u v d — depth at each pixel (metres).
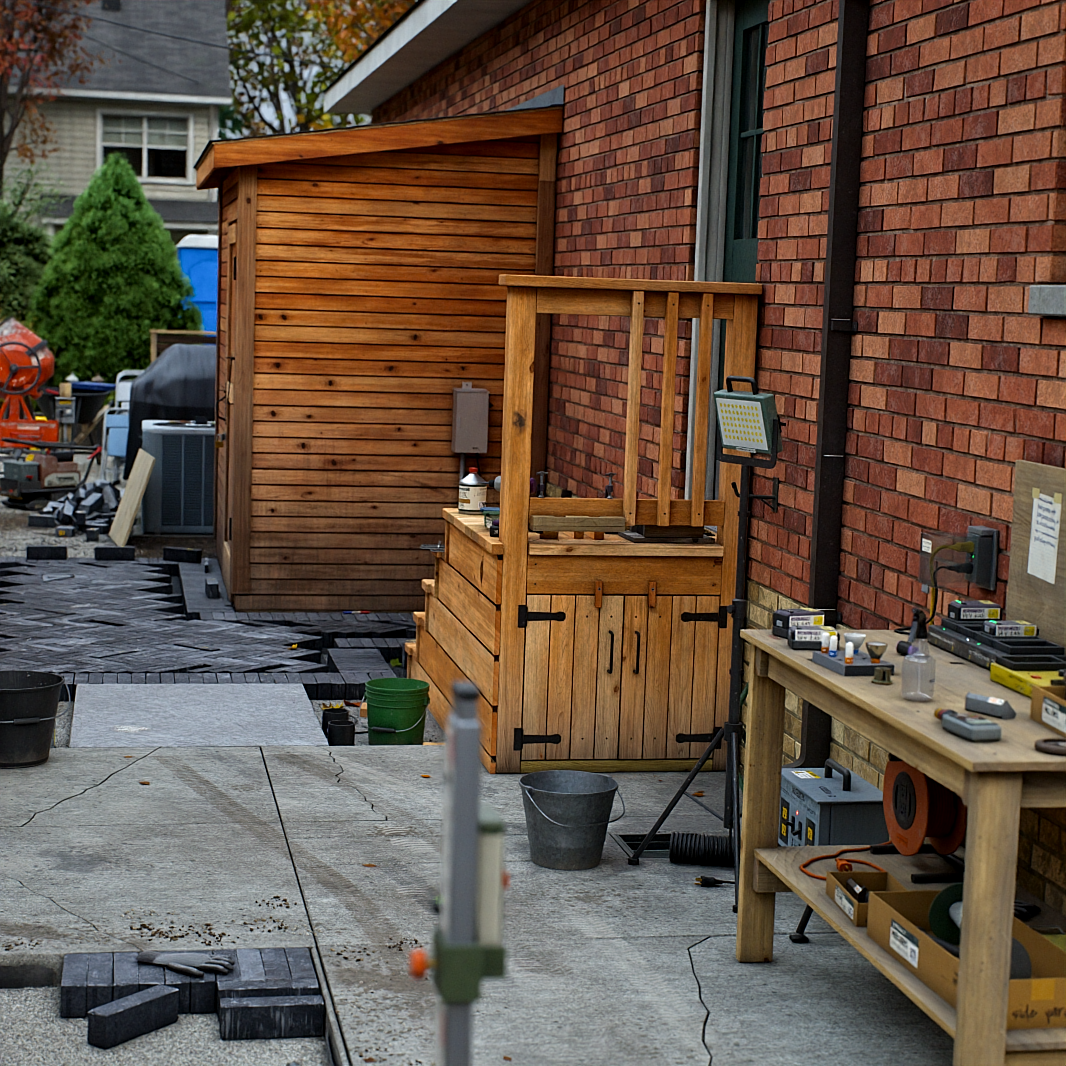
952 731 4.036
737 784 5.892
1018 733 4.073
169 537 13.700
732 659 5.962
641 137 9.000
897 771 5.169
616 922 5.608
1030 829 5.076
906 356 5.920
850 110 6.277
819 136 6.684
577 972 5.184
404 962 5.215
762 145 7.280
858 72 6.268
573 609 7.268
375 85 16.633
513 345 7.115
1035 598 4.988
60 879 5.837
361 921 5.539
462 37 13.281
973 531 5.318
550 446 10.847
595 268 9.850
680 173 8.355
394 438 10.768
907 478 5.898
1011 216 5.226
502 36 12.371
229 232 11.350
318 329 10.626
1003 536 5.249
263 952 5.255
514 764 7.295
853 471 6.338
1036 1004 4.021
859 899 4.778
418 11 13.060
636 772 7.389
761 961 5.314
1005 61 5.276
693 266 8.233
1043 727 4.140
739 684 5.968
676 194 8.415
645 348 8.883
